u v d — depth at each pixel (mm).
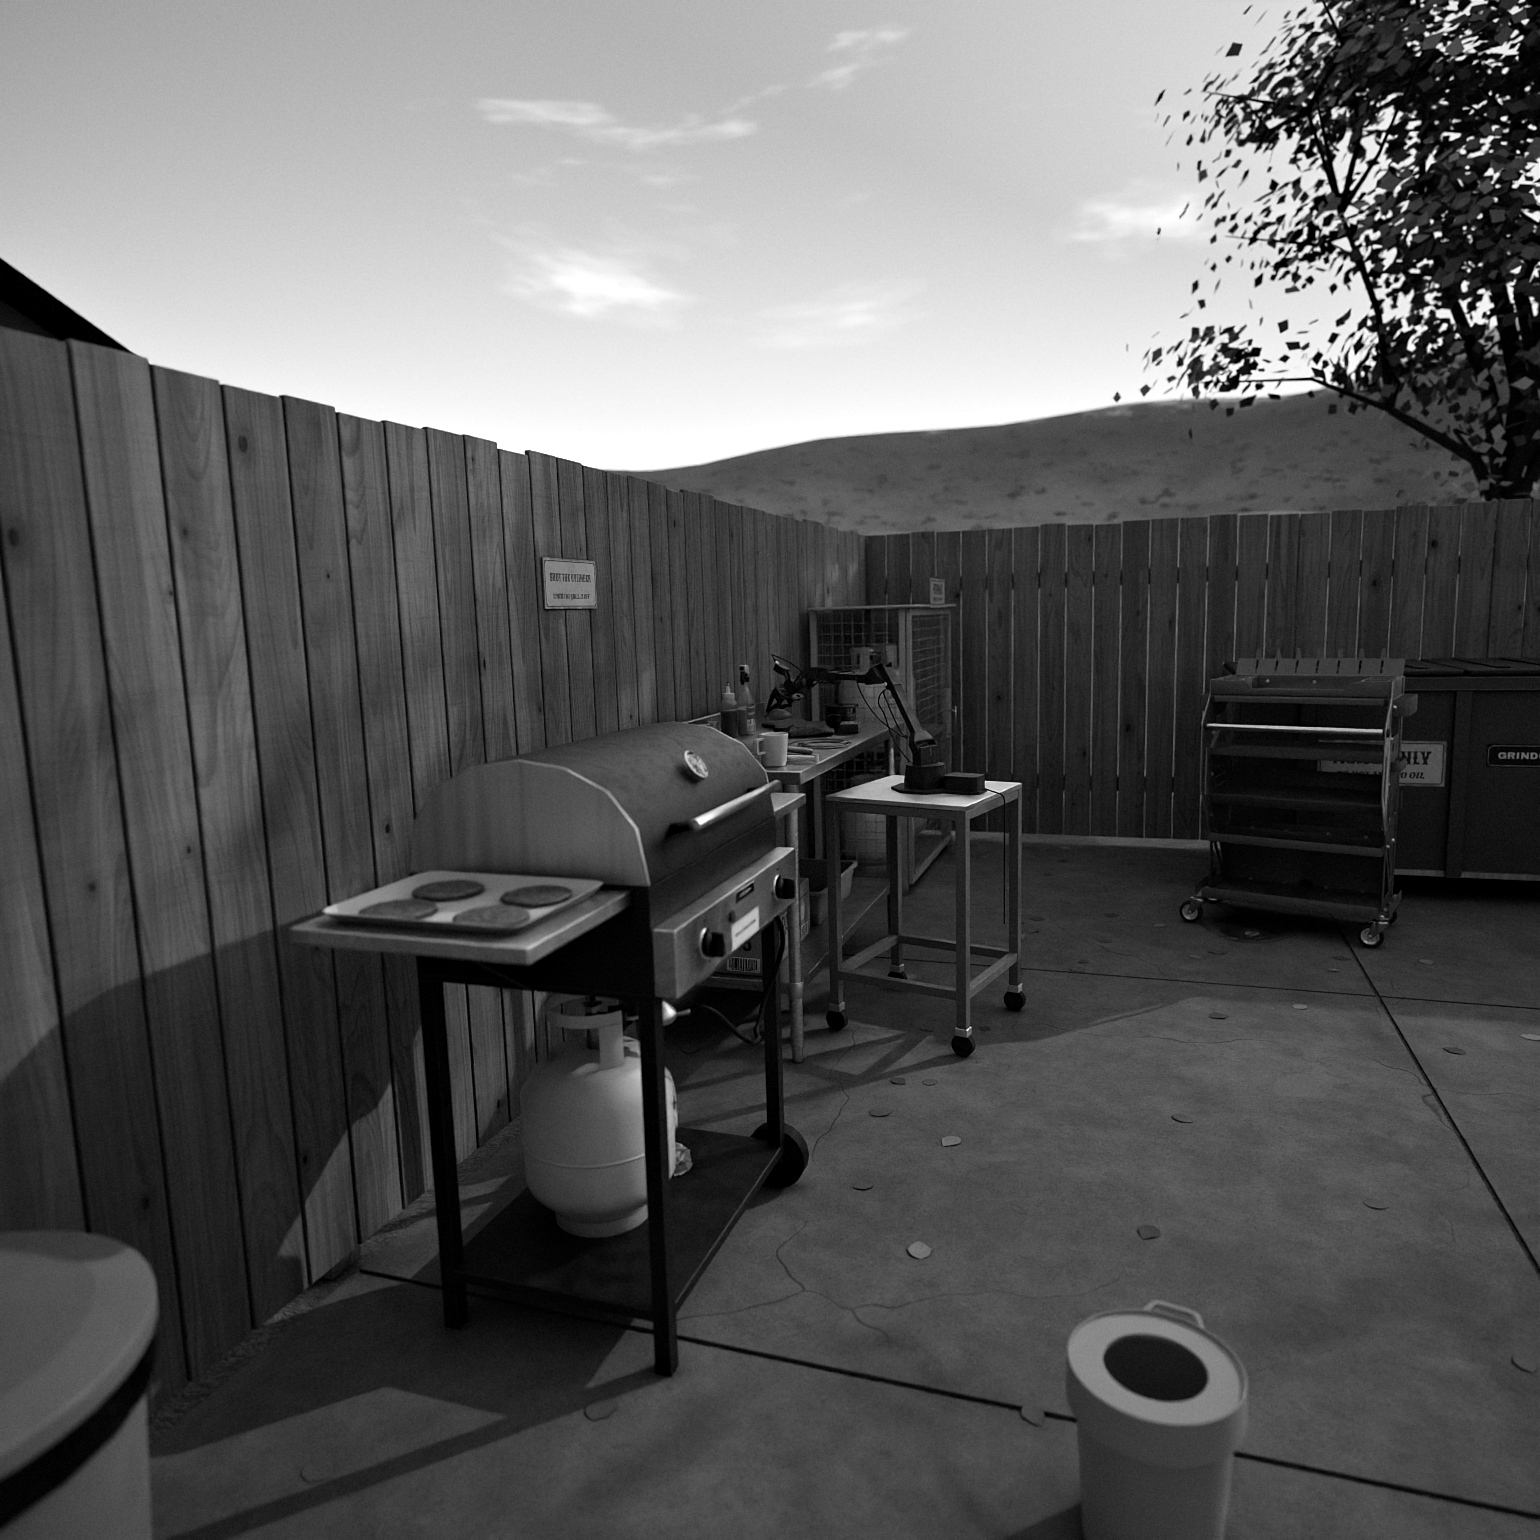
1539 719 4555
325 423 2165
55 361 1630
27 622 1598
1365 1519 1599
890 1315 2094
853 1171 2637
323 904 2187
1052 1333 2028
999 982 3934
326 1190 2211
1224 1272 2197
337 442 2198
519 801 1871
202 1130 1915
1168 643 5905
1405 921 4525
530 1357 2005
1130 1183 2545
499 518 2751
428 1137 2526
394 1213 2415
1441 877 5211
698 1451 1767
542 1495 1688
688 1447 1776
